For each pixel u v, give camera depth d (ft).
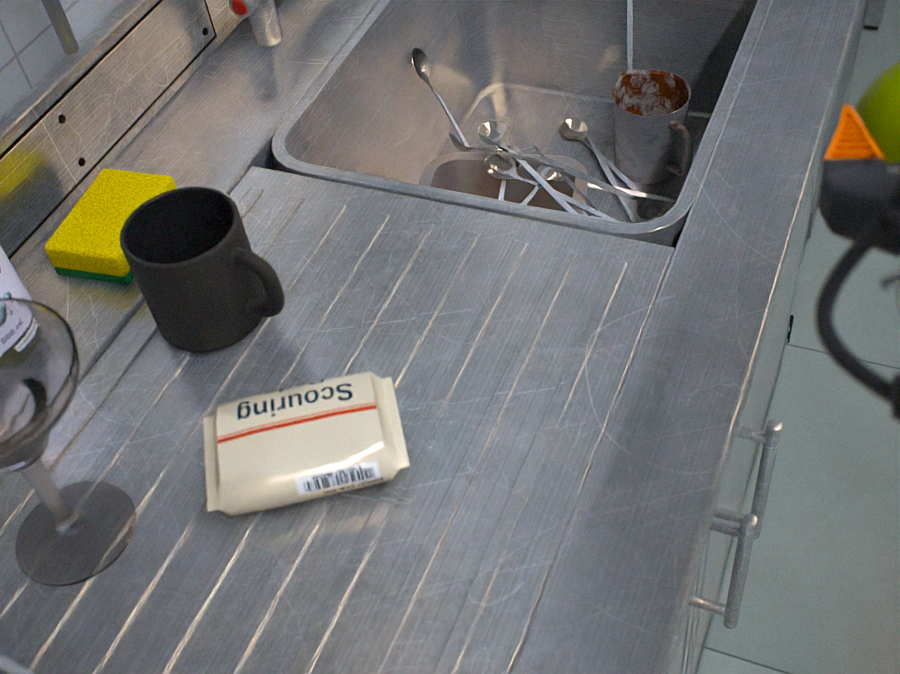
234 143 3.134
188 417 2.456
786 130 2.915
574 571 2.091
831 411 5.790
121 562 2.227
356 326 2.609
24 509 2.344
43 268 2.851
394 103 3.791
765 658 4.911
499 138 3.744
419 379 2.476
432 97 4.094
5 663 1.747
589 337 2.493
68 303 2.750
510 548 2.154
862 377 1.265
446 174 3.773
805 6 3.301
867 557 5.195
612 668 1.952
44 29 2.905
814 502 5.427
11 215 2.797
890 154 1.856
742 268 2.587
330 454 2.194
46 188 2.894
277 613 2.111
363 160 3.662
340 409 2.256
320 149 3.363
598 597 2.049
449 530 2.197
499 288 2.629
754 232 2.665
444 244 2.772
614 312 2.552
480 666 1.994
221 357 2.586
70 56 2.927
